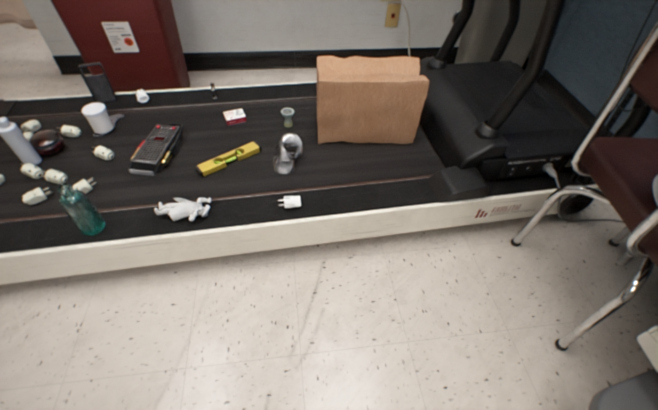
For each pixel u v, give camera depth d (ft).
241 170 3.972
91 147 4.126
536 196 3.919
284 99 4.936
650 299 3.748
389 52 6.654
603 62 5.185
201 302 3.530
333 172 4.009
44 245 3.213
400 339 3.365
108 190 3.698
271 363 3.177
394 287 3.723
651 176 2.716
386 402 3.007
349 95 3.856
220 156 4.002
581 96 5.609
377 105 3.946
